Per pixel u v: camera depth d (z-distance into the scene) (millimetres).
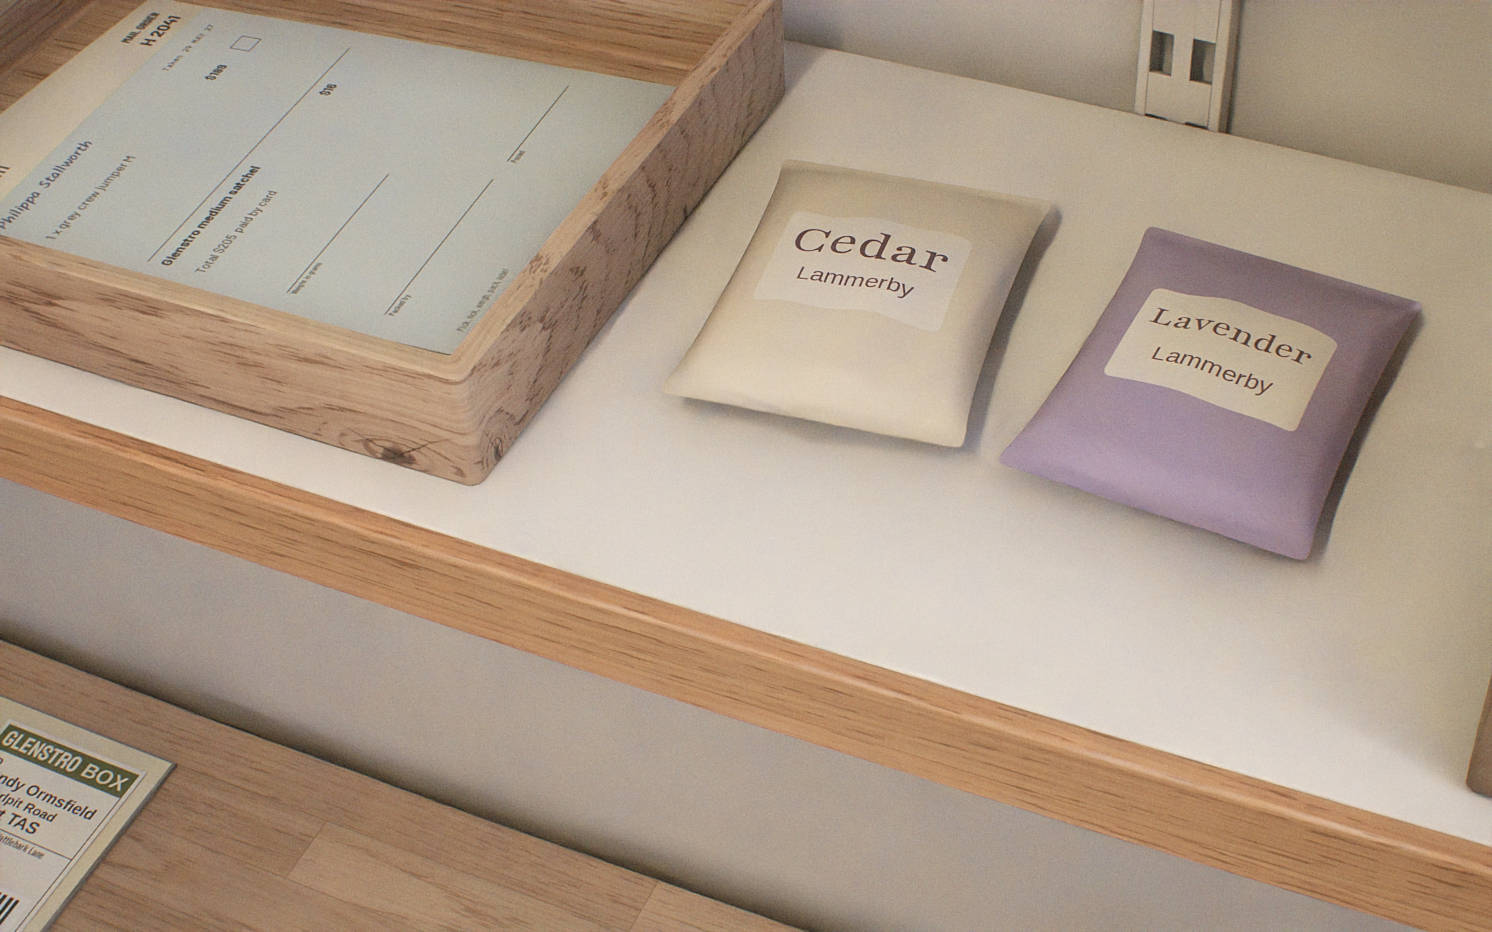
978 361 595
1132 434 562
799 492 578
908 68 731
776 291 606
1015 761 521
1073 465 563
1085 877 1005
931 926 1083
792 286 607
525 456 593
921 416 579
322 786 1173
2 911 1109
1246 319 587
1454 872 482
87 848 1140
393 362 563
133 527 1157
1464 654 527
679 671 554
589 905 1109
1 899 1114
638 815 1128
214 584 1158
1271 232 657
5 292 617
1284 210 665
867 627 541
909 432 577
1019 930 1054
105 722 1211
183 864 1135
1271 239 654
